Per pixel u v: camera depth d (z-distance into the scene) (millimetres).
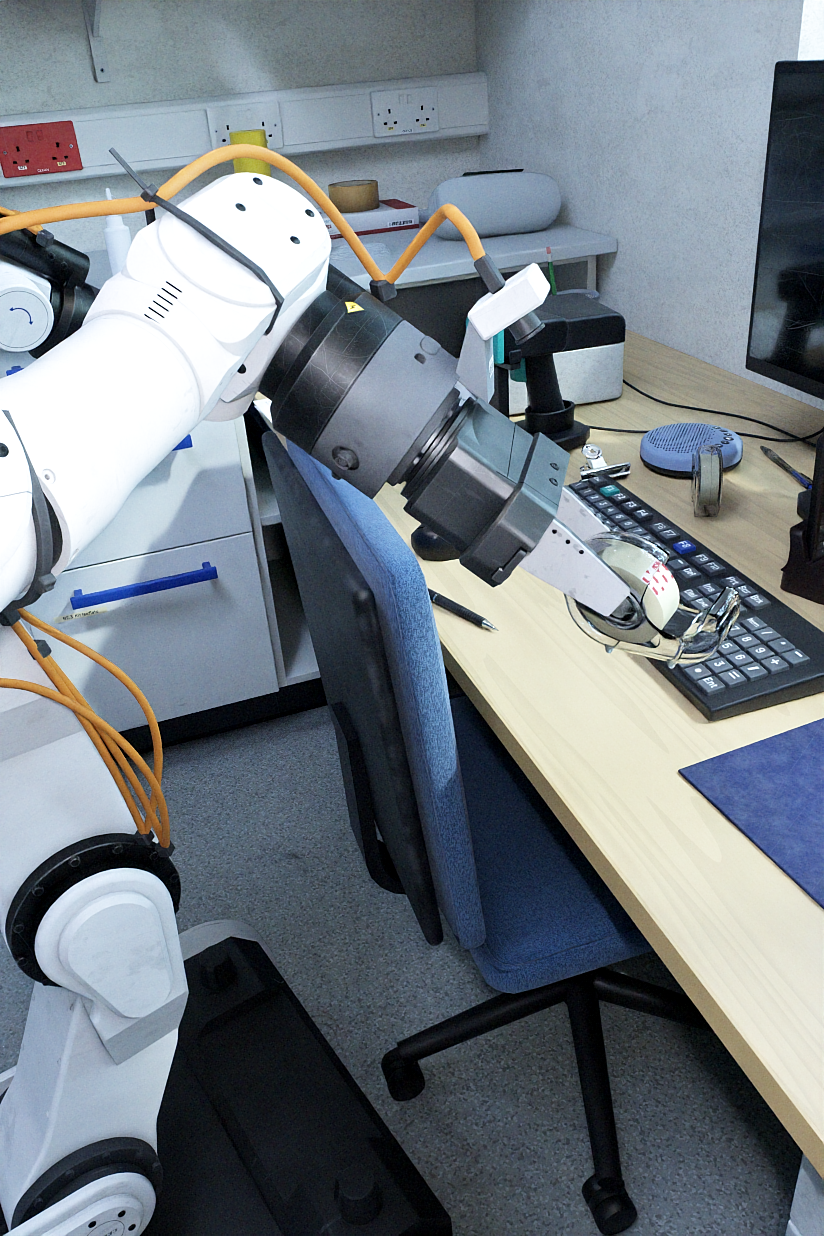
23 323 896
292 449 1020
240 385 518
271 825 1819
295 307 494
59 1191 914
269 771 1956
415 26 2052
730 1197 1189
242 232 461
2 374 1547
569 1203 1196
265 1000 1250
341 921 1607
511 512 490
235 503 1776
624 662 856
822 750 731
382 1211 995
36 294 888
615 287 1801
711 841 663
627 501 1087
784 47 1277
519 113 1994
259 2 1938
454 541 519
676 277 1616
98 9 1703
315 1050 1184
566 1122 1285
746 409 1380
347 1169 997
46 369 395
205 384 445
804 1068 516
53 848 785
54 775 760
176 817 1857
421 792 852
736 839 663
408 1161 1069
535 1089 1328
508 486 499
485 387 508
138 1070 932
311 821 1820
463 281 2318
